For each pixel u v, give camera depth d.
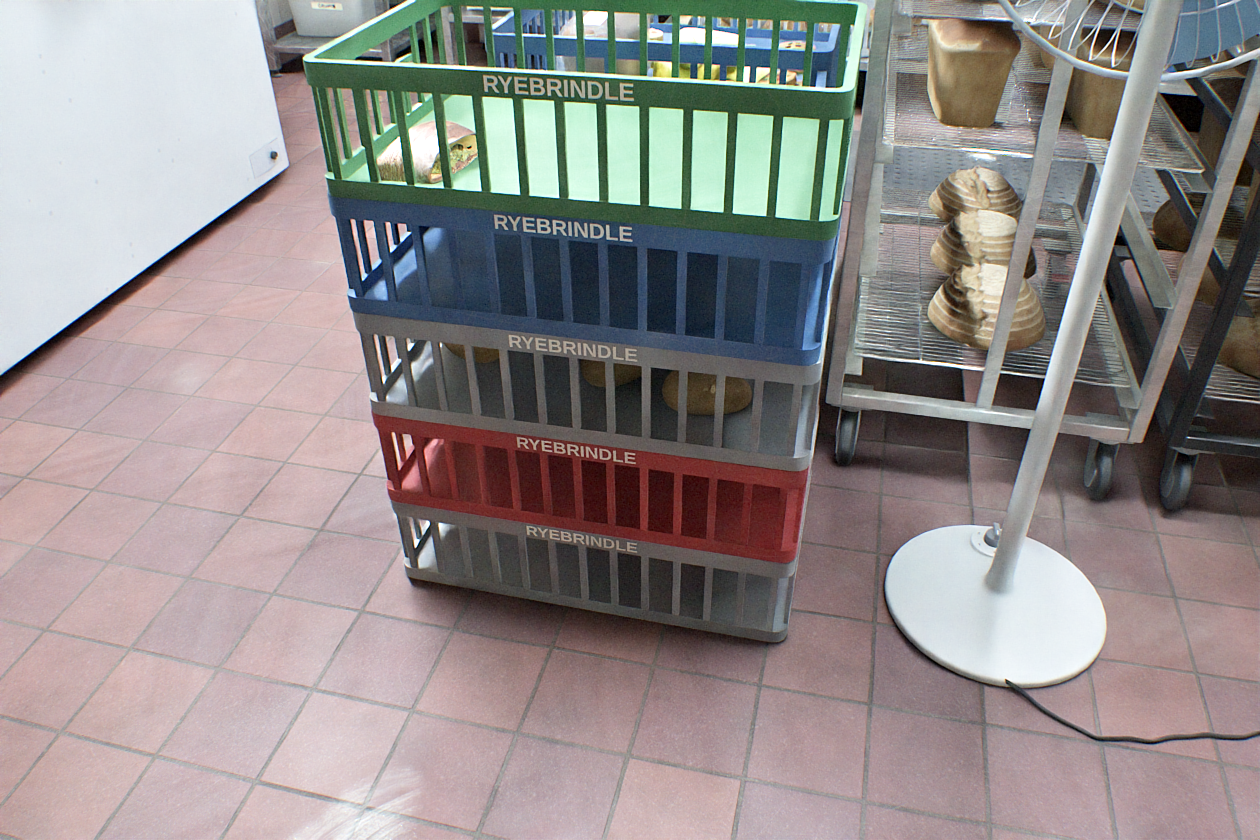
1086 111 1.408
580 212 1.066
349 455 1.773
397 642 1.407
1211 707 1.292
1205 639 1.391
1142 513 1.619
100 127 2.105
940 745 1.254
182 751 1.254
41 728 1.282
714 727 1.283
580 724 1.289
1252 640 1.387
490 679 1.351
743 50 1.305
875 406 1.642
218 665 1.373
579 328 1.155
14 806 1.184
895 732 1.272
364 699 1.324
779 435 1.260
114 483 1.711
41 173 1.963
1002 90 1.421
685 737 1.270
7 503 1.667
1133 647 1.382
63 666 1.370
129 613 1.455
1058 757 1.235
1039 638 1.366
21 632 1.422
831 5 1.244
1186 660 1.360
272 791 1.206
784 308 1.214
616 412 1.306
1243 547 1.547
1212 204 1.320
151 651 1.393
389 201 1.115
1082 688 1.324
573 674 1.358
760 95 0.945
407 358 1.244
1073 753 1.239
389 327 1.220
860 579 1.503
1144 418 1.534
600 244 1.084
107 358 2.059
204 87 2.430
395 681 1.349
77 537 1.595
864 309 1.793
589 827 1.165
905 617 1.416
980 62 1.390
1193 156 1.370
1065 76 1.281
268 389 1.953
